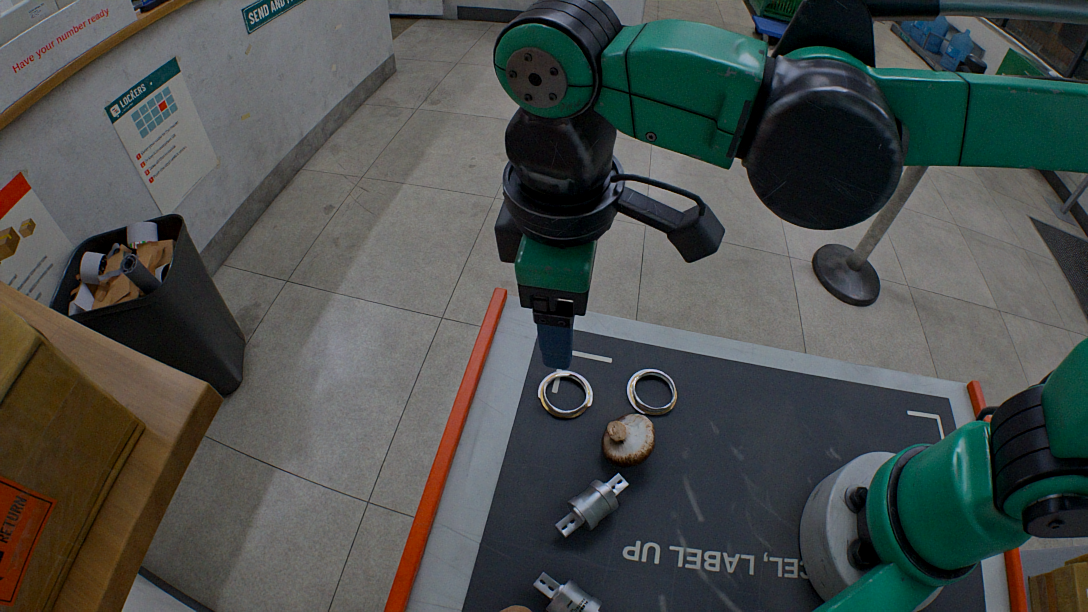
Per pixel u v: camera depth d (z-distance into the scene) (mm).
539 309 240
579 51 143
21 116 671
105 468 168
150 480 179
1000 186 2331
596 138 184
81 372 154
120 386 210
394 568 968
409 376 1311
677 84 139
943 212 2027
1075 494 138
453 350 1376
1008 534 181
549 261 215
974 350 1437
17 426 119
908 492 248
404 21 3175
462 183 1884
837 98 111
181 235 961
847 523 301
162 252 959
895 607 221
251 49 1420
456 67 2615
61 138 801
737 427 407
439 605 303
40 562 123
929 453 250
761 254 1707
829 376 447
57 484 138
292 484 1074
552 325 248
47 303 839
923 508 229
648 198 211
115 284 864
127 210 1073
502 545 335
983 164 121
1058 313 1594
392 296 1494
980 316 1556
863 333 1478
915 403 422
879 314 1539
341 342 1369
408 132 2127
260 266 1549
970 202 2135
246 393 1228
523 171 197
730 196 1928
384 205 1781
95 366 215
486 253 1636
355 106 2246
